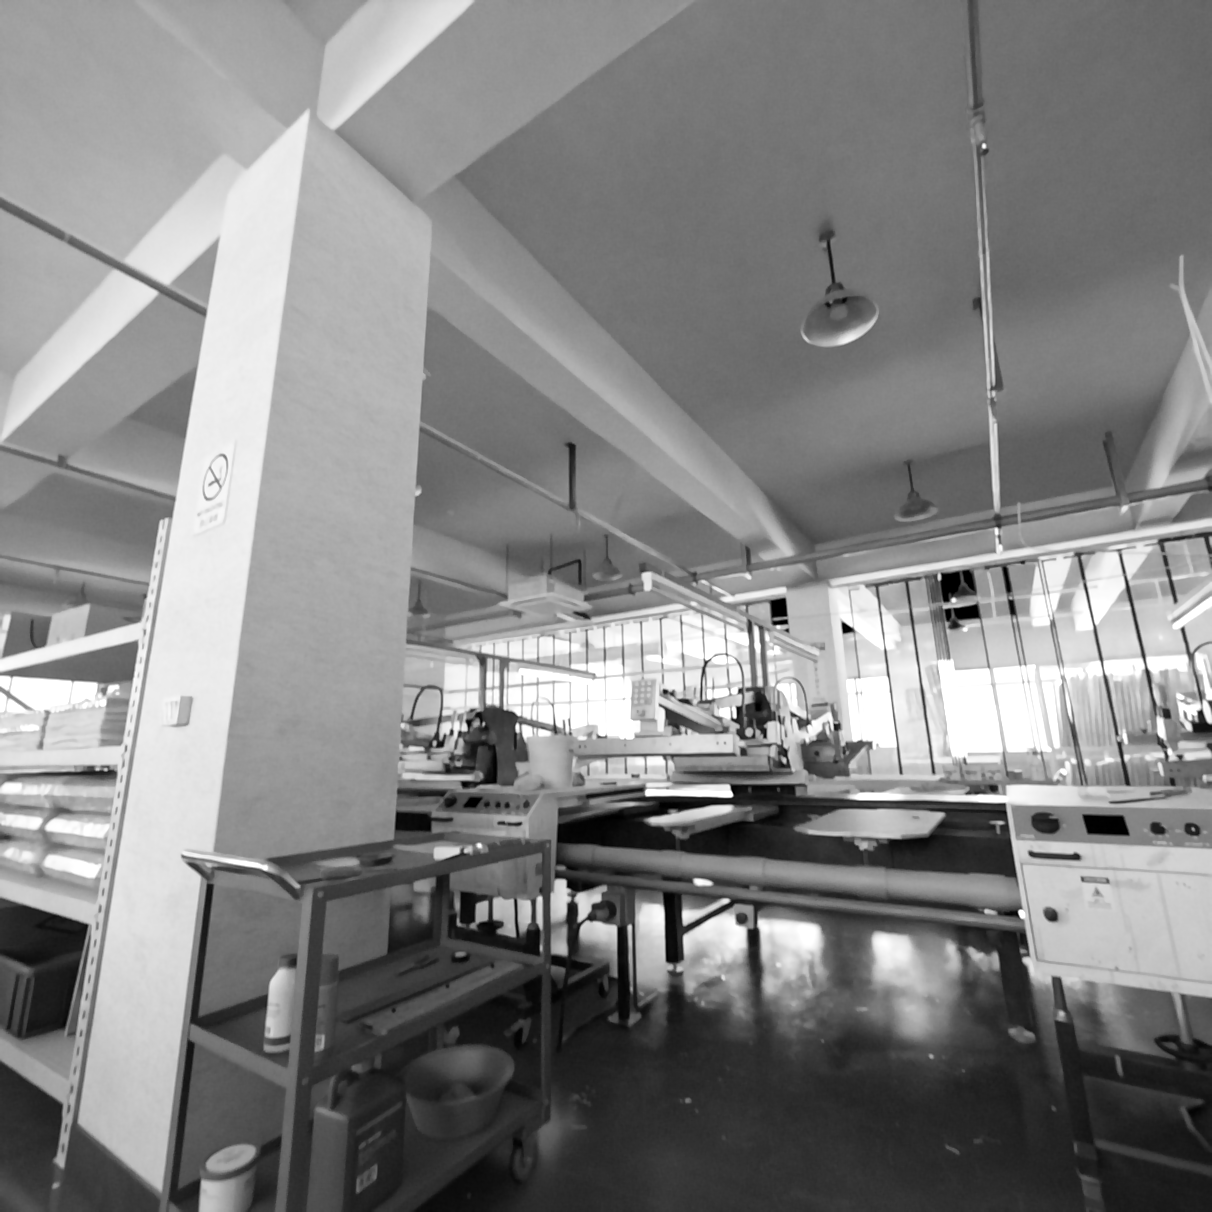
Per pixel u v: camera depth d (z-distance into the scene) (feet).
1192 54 8.681
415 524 25.990
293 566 6.386
